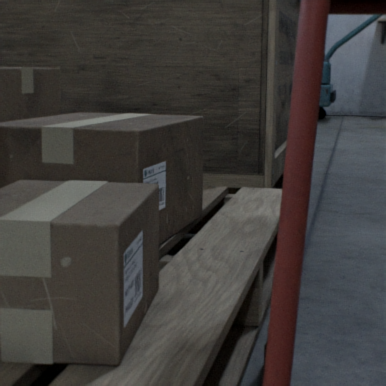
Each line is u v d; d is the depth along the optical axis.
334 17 6.593
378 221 1.979
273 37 1.838
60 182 0.895
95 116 1.303
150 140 1.083
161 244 1.159
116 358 0.683
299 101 0.559
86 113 1.383
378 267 1.519
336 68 6.656
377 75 6.594
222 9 1.853
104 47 1.928
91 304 0.677
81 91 1.958
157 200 0.886
